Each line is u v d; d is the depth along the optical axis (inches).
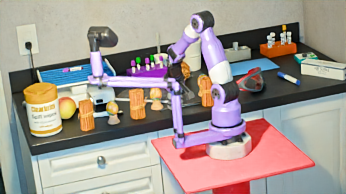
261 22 134.05
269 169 92.73
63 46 124.42
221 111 95.29
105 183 108.98
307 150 117.95
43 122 103.96
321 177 120.32
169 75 104.74
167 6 127.87
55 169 106.20
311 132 117.19
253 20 133.47
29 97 103.05
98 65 89.89
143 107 107.98
